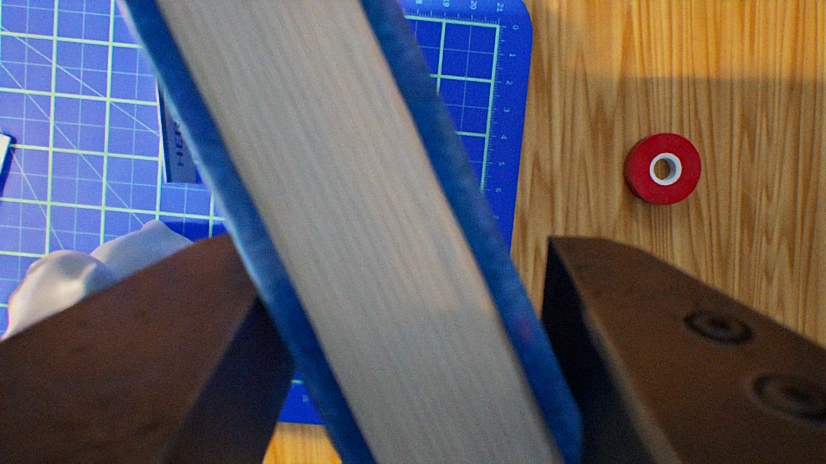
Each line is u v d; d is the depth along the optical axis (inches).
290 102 3.16
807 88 11.55
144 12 3.04
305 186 3.20
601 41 11.38
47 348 2.72
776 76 11.52
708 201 11.70
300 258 3.23
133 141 11.23
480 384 3.31
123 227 11.37
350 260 3.24
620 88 11.47
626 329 2.99
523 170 11.57
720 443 2.21
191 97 3.08
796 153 11.66
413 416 3.32
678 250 11.78
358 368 3.30
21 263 11.39
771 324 3.09
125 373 2.54
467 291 3.26
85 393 2.41
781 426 2.31
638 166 11.25
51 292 7.35
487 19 11.17
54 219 11.33
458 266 3.25
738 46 11.45
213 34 3.12
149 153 11.26
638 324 3.04
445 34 11.18
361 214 3.22
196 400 2.37
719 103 11.54
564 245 4.05
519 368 3.31
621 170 11.61
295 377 11.70
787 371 2.68
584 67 11.42
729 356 2.78
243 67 3.13
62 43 11.04
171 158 9.63
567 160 11.57
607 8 11.33
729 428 2.29
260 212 3.21
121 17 11.02
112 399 2.37
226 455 2.76
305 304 3.25
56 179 11.26
